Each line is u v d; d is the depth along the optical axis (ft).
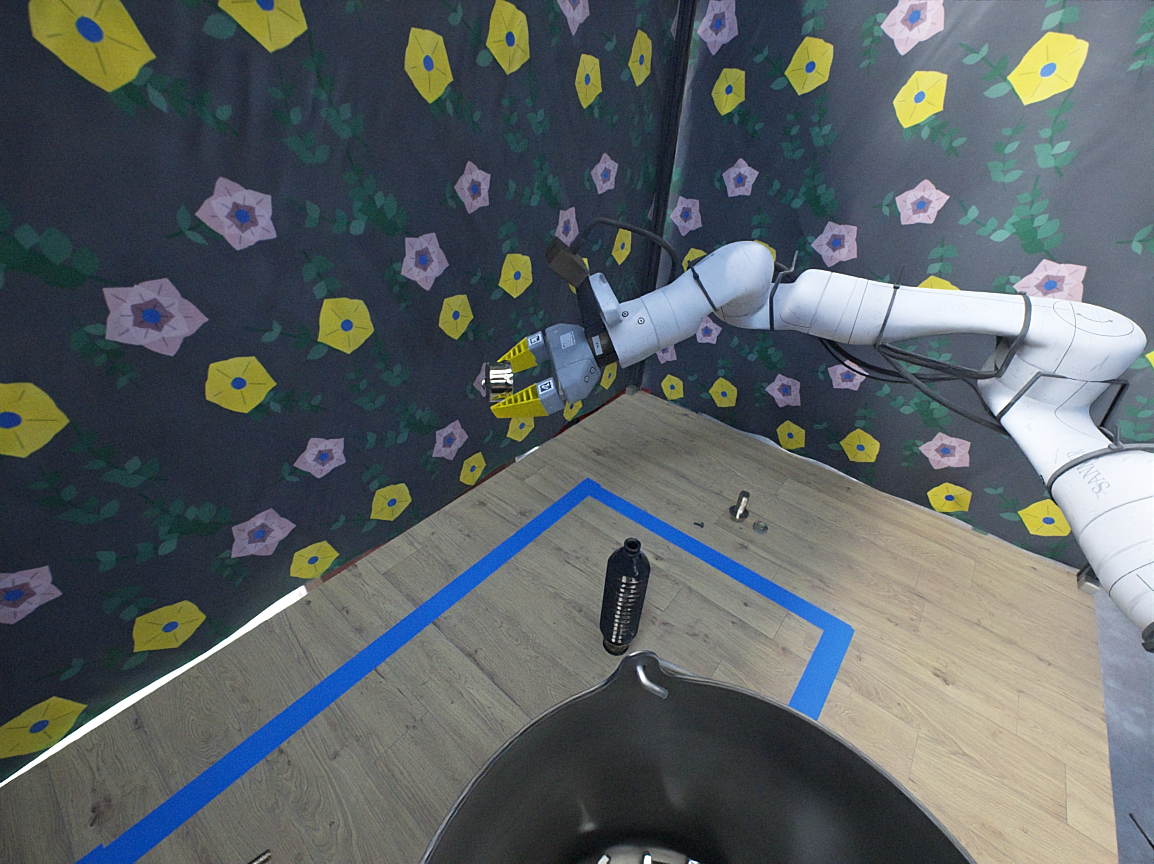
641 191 2.856
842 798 1.057
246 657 1.864
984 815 1.555
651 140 2.733
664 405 3.564
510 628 2.018
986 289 2.174
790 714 1.076
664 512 2.633
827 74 2.229
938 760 1.681
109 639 1.594
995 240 2.093
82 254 1.190
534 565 2.294
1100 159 1.809
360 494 2.138
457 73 1.731
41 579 1.390
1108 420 1.478
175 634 1.750
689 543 2.455
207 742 1.620
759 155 2.546
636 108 2.514
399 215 1.756
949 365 1.569
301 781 1.542
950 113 2.017
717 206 2.794
